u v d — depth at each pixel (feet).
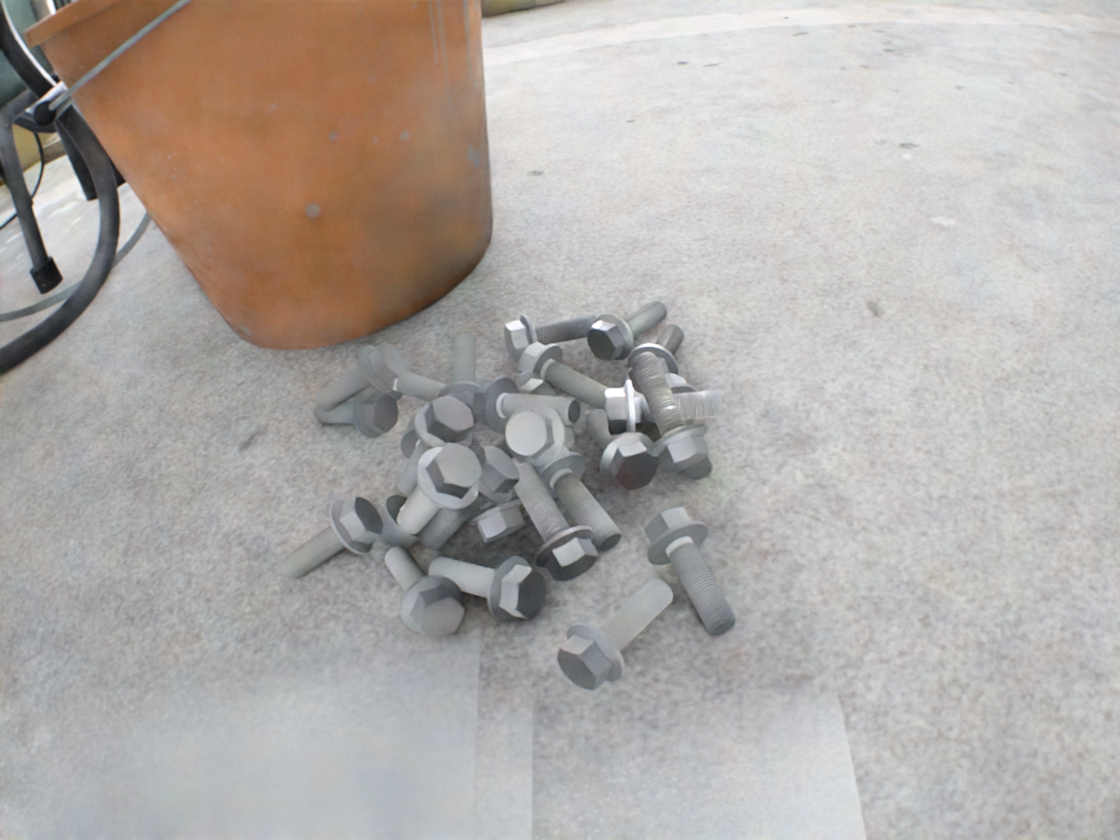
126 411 1.616
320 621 1.080
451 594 1.010
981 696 0.781
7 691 1.053
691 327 1.419
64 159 4.123
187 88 1.108
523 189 1.996
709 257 1.584
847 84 2.237
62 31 1.021
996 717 0.754
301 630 1.073
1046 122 1.872
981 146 1.792
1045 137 1.796
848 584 0.952
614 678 0.901
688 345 1.382
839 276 1.453
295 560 1.122
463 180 1.546
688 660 0.926
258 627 1.089
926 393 1.172
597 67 2.718
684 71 2.527
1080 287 1.286
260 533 1.239
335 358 1.577
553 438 1.107
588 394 1.280
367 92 1.241
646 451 1.105
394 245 1.484
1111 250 1.356
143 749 0.945
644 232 1.708
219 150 1.212
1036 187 1.595
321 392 1.352
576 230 1.772
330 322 1.554
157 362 1.747
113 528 1.321
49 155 4.196
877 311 1.351
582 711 0.903
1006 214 1.523
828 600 0.942
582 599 1.029
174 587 1.180
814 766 0.779
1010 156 1.731
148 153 1.228
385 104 1.280
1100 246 1.373
